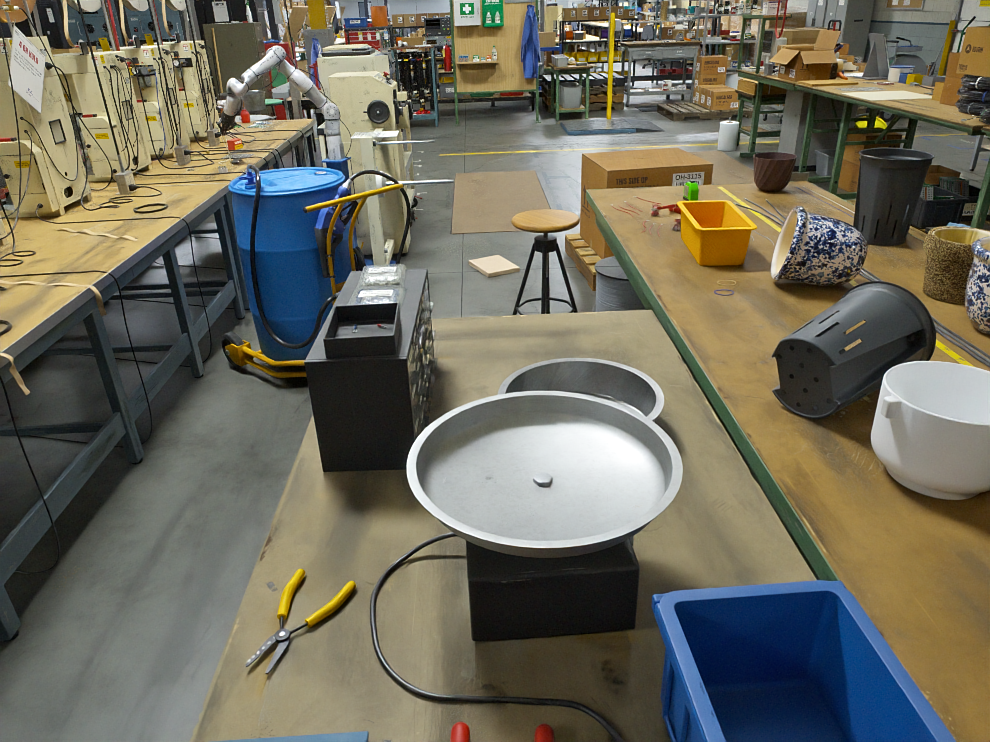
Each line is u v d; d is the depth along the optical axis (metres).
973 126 3.992
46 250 2.843
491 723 0.772
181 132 4.741
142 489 2.675
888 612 0.891
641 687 0.806
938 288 1.763
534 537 0.798
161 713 1.812
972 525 1.030
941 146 7.990
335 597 0.927
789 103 7.051
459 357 1.578
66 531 2.470
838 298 1.811
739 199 2.723
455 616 0.908
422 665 0.843
